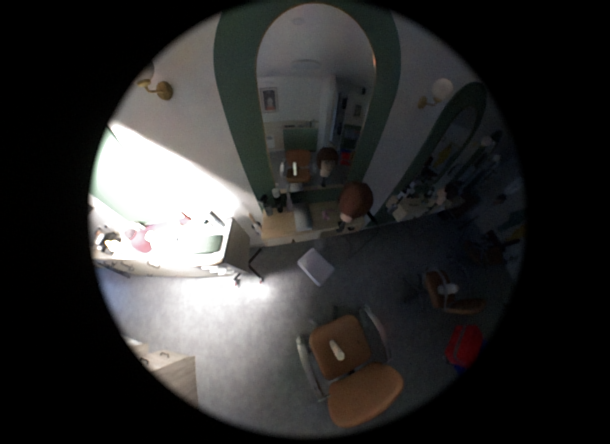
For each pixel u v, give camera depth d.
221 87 0.281
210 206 0.799
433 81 0.301
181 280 1.106
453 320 0.810
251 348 0.801
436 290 0.799
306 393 0.549
